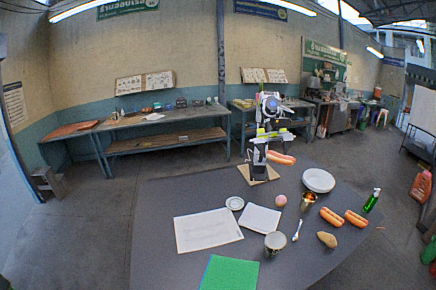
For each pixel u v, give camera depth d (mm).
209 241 610
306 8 1654
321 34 2810
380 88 3866
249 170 1061
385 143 2656
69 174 2017
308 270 420
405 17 1504
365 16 3012
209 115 2068
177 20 2092
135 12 1832
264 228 628
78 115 2161
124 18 1819
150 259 504
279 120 578
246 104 2277
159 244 581
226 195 885
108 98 2255
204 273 459
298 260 475
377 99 4051
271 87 3011
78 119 2185
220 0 2014
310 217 673
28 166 1155
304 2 2279
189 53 2373
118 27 1851
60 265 660
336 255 440
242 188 934
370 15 2792
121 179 2049
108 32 1828
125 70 2178
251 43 2560
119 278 796
